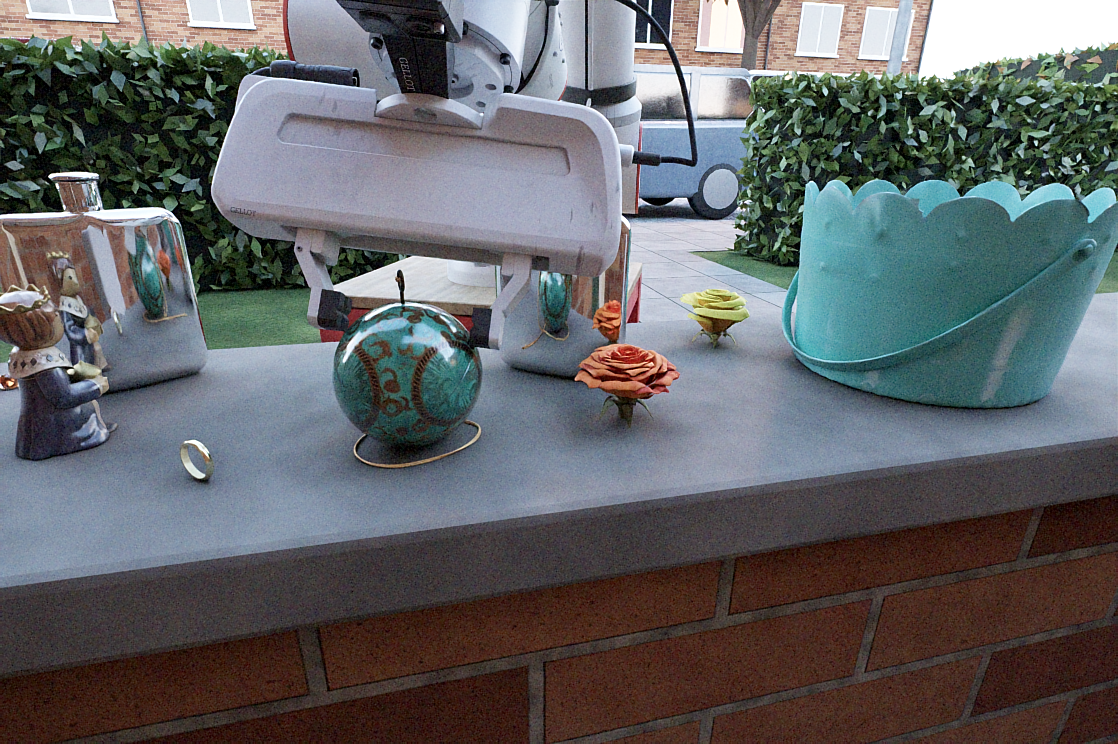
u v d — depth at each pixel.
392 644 0.301
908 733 0.447
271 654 0.286
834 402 0.374
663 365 0.335
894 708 0.430
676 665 0.358
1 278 0.332
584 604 0.323
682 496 0.276
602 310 0.382
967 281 0.335
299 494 0.271
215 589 0.234
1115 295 0.657
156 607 0.231
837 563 0.360
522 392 0.385
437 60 0.261
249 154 0.287
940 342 0.349
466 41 0.286
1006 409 0.366
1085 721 0.507
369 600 0.253
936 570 0.385
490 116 0.289
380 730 0.320
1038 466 0.327
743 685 0.380
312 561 0.240
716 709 0.382
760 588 0.352
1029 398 0.369
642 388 0.315
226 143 0.287
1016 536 0.393
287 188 0.285
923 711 0.441
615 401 0.344
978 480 0.320
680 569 0.331
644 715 0.367
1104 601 0.447
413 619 0.299
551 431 0.333
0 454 0.303
